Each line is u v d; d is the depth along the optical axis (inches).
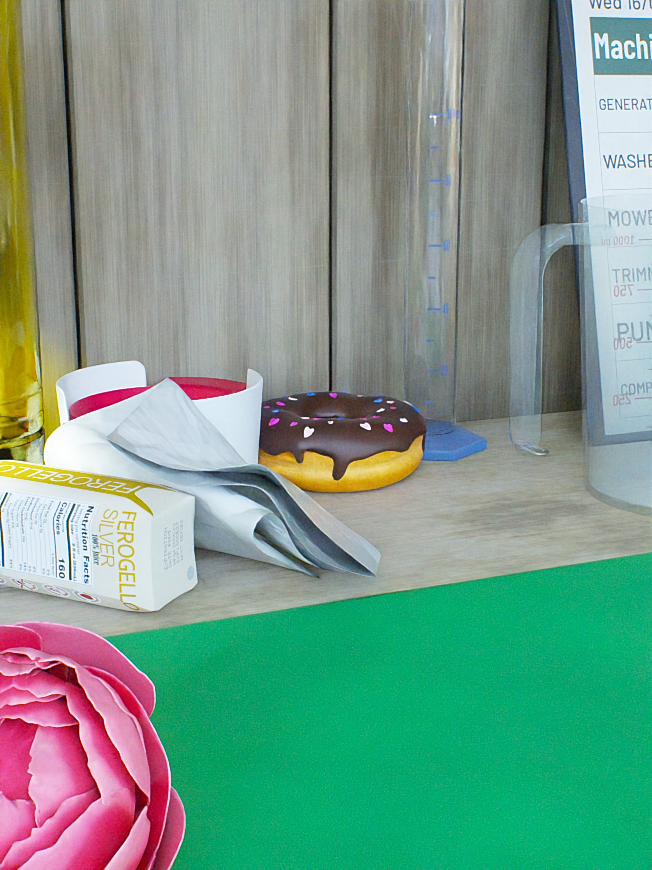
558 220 32.30
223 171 29.03
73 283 28.50
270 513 20.47
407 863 13.95
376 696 17.73
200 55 28.25
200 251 29.27
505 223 31.82
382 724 16.96
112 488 20.82
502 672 18.46
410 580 22.17
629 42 30.41
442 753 16.23
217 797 15.23
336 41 29.29
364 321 31.10
